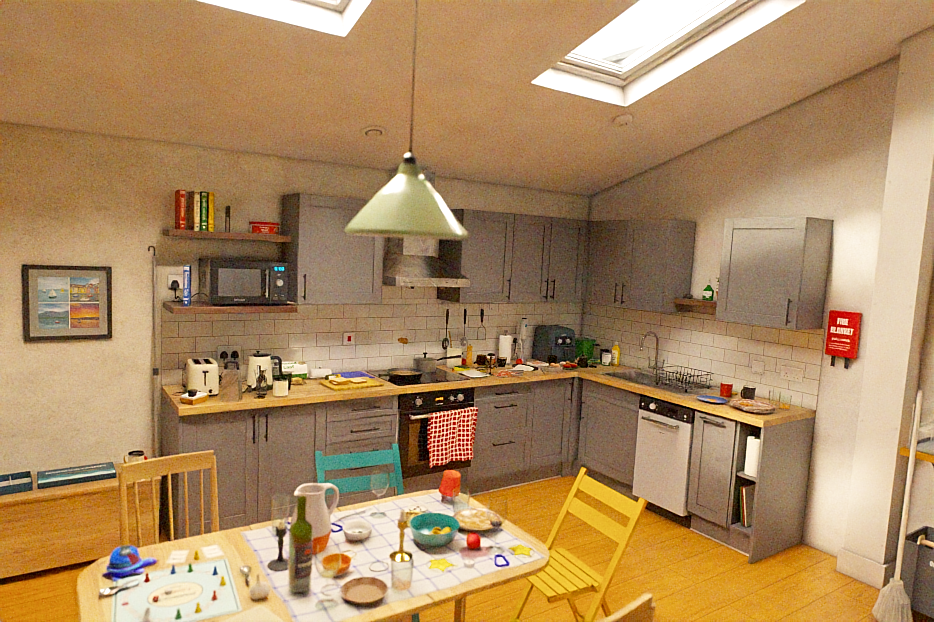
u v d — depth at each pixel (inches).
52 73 115.09
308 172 167.47
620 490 189.91
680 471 167.53
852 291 153.20
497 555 88.62
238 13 103.94
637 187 208.30
